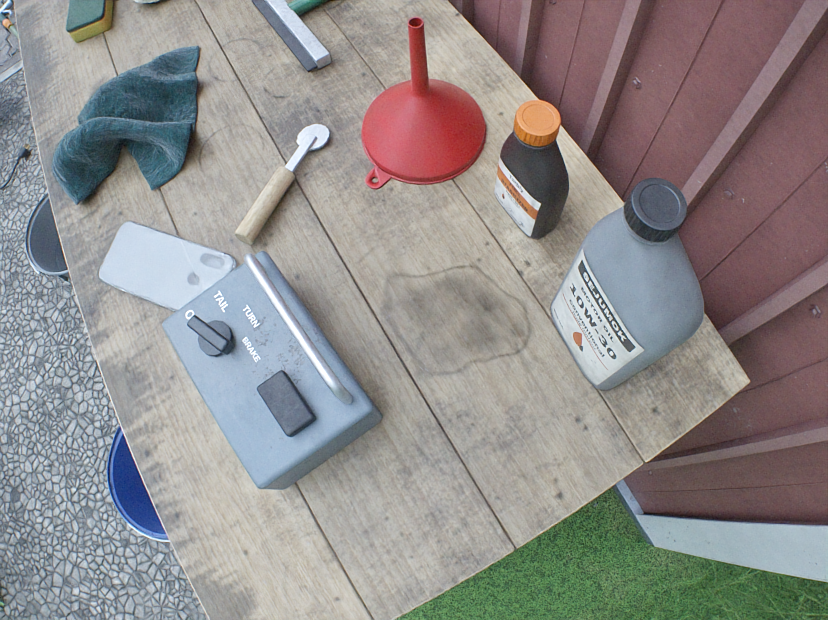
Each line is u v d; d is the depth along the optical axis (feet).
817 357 1.543
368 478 1.693
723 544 2.714
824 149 1.168
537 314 1.827
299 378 1.552
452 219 1.952
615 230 1.199
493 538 1.613
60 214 2.073
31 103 2.295
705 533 2.892
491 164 2.015
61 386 4.770
